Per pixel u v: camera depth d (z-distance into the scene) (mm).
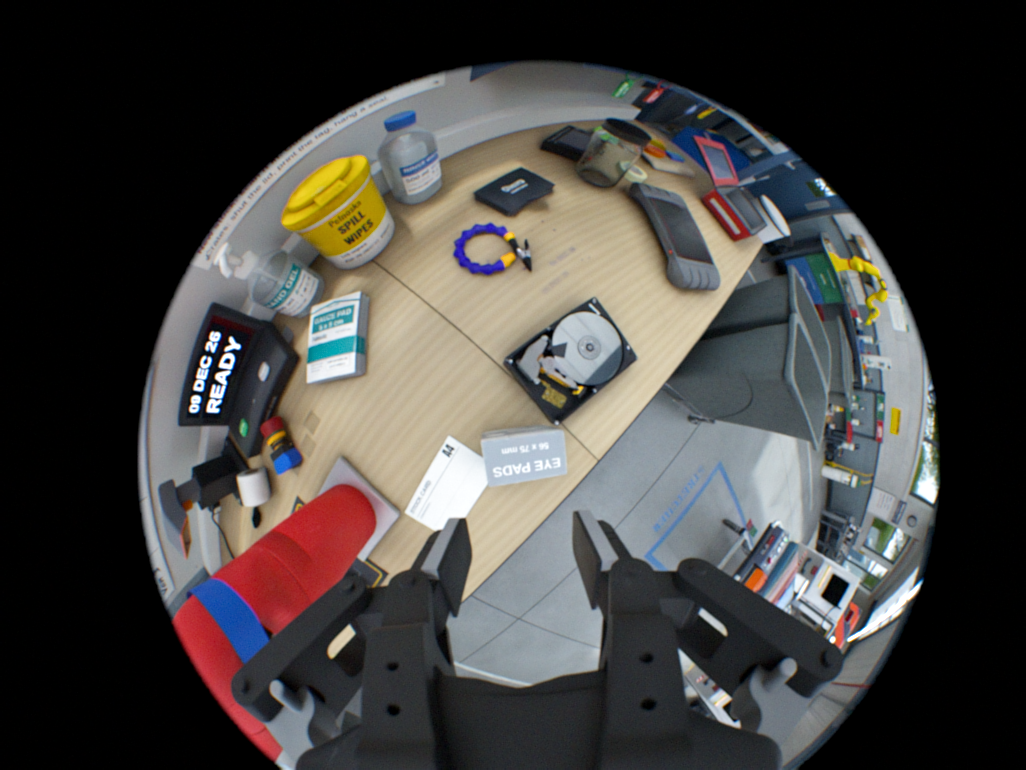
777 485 1850
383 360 253
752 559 914
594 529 83
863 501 1608
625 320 302
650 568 58
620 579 56
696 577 51
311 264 176
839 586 2880
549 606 1486
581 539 86
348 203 92
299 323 202
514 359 284
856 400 1161
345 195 78
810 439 518
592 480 1316
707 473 1506
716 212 251
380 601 52
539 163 200
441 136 105
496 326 274
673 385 1034
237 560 74
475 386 287
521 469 229
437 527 316
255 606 59
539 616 1494
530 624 1501
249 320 123
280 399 221
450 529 86
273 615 74
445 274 241
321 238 112
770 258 1063
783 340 424
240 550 232
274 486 244
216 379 108
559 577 1435
